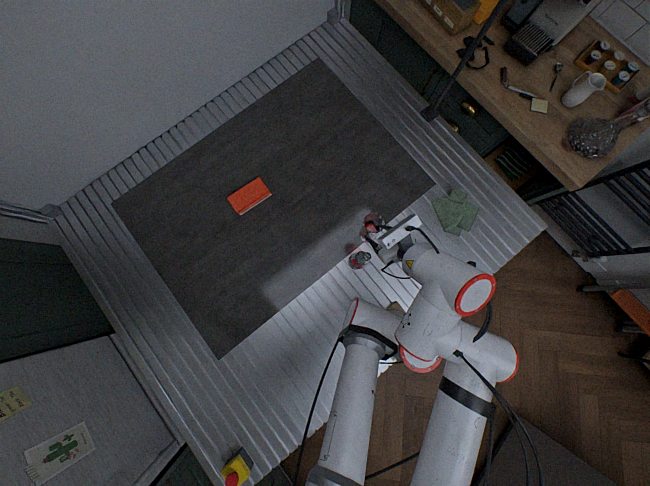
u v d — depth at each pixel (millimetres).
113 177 891
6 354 719
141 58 686
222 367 787
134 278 834
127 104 757
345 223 858
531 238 845
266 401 776
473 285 332
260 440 754
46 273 1006
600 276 1644
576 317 1647
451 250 841
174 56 736
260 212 866
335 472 381
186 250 847
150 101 795
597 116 882
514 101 894
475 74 912
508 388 1582
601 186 1300
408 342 393
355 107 927
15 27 502
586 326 1638
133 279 833
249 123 920
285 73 953
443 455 348
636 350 1612
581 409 1559
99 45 607
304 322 807
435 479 343
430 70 1057
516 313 1654
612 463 1511
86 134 750
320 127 916
